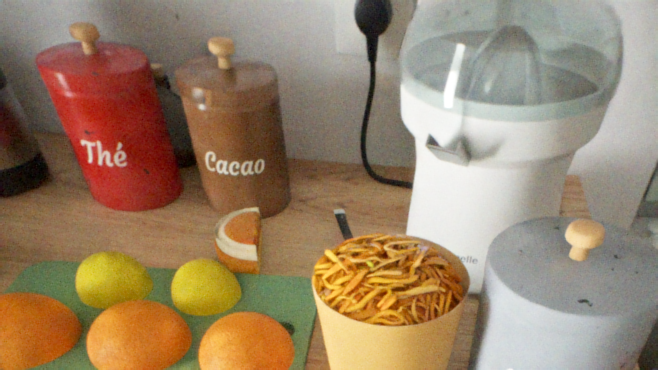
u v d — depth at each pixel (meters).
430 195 0.506
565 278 0.365
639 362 1.186
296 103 0.704
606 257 0.382
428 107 0.441
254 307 0.517
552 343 0.364
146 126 0.593
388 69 0.671
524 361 0.383
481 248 0.508
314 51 0.666
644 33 0.635
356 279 0.377
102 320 0.452
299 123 0.720
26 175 0.640
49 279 0.533
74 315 0.484
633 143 0.710
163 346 0.452
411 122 0.468
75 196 0.652
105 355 0.445
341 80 0.683
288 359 0.460
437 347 0.395
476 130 0.429
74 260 0.569
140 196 0.626
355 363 0.399
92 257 0.509
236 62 0.584
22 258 0.567
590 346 0.361
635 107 0.683
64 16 0.670
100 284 0.498
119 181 0.611
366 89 0.687
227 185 0.607
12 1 0.667
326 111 0.707
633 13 0.624
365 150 0.698
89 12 0.664
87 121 0.572
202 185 0.685
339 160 0.747
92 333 0.452
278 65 0.678
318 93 0.695
